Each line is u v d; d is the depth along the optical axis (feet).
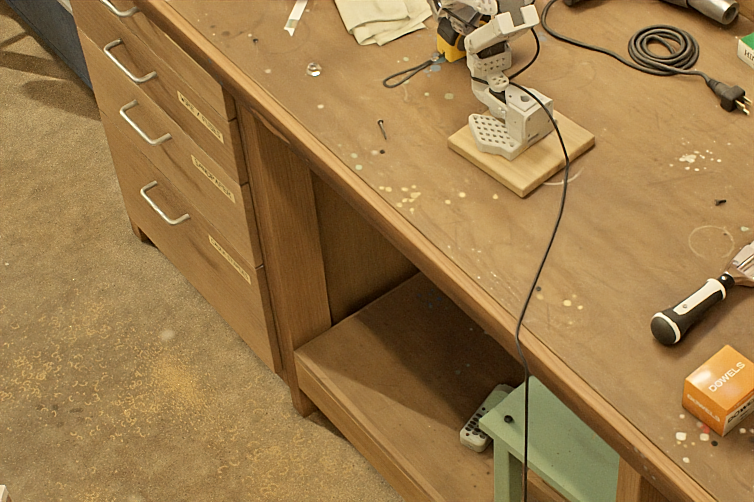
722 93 6.632
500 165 6.462
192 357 9.810
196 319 10.018
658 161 6.493
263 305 8.758
